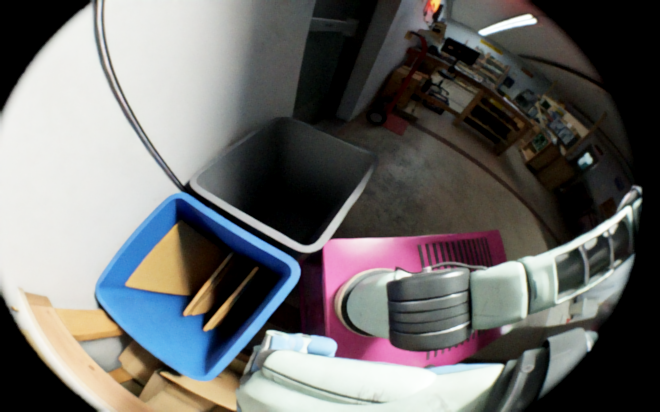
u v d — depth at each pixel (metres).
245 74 0.387
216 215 0.419
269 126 0.608
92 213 0.239
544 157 1.978
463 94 3.818
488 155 2.073
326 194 0.907
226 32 0.231
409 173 1.506
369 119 1.756
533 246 1.388
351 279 0.397
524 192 1.883
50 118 0.072
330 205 0.969
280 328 0.821
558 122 1.548
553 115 1.760
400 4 0.536
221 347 0.423
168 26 0.130
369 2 0.591
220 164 0.520
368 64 1.131
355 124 1.733
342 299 0.364
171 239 0.482
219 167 0.524
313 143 0.676
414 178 1.487
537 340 0.693
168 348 0.266
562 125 1.440
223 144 0.530
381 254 0.471
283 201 1.187
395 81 1.701
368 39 0.927
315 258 0.548
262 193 0.931
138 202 0.359
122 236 0.347
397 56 1.484
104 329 0.202
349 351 0.332
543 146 1.896
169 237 0.472
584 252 0.072
